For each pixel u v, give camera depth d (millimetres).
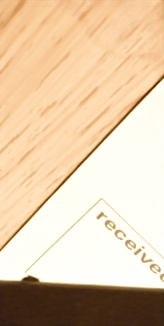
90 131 243
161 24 207
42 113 247
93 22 216
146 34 211
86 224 268
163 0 202
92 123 240
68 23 220
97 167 249
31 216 281
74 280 291
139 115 228
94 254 277
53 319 71
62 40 225
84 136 245
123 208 255
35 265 296
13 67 240
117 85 227
